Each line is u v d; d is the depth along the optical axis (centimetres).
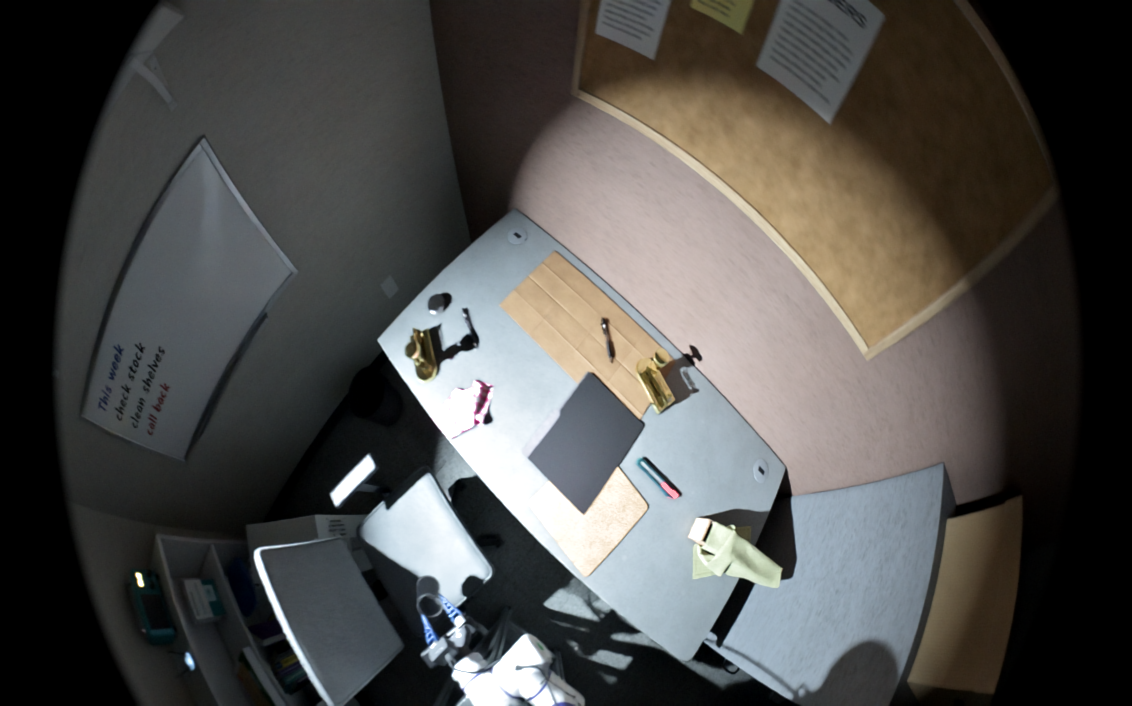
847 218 33.3
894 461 46.7
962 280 16.3
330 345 113.9
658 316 95.3
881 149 21.2
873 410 48.0
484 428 83.2
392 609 116.7
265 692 33.2
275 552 46.7
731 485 84.5
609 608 131.0
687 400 92.1
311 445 129.1
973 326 16.8
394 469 141.5
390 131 81.3
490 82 71.2
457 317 93.1
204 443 57.0
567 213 93.4
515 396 87.1
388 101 72.1
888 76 13.0
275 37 24.1
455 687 107.0
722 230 58.5
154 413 28.4
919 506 33.9
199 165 24.1
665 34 35.3
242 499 86.3
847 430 58.2
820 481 77.3
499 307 95.7
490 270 100.0
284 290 77.1
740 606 81.2
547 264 102.5
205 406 54.4
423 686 103.9
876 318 37.4
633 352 95.0
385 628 68.9
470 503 141.6
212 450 62.1
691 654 66.3
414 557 90.4
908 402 37.6
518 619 125.1
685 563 75.9
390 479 139.4
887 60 11.5
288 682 47.4
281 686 44.3
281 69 32.6
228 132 28.6
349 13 37.8
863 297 38.1
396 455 144.0
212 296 46.5
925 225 20.2
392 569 87.7
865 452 55.3
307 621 42.9
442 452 148.0
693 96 41.3
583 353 93.1
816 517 73.9
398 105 76.5
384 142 82.3
